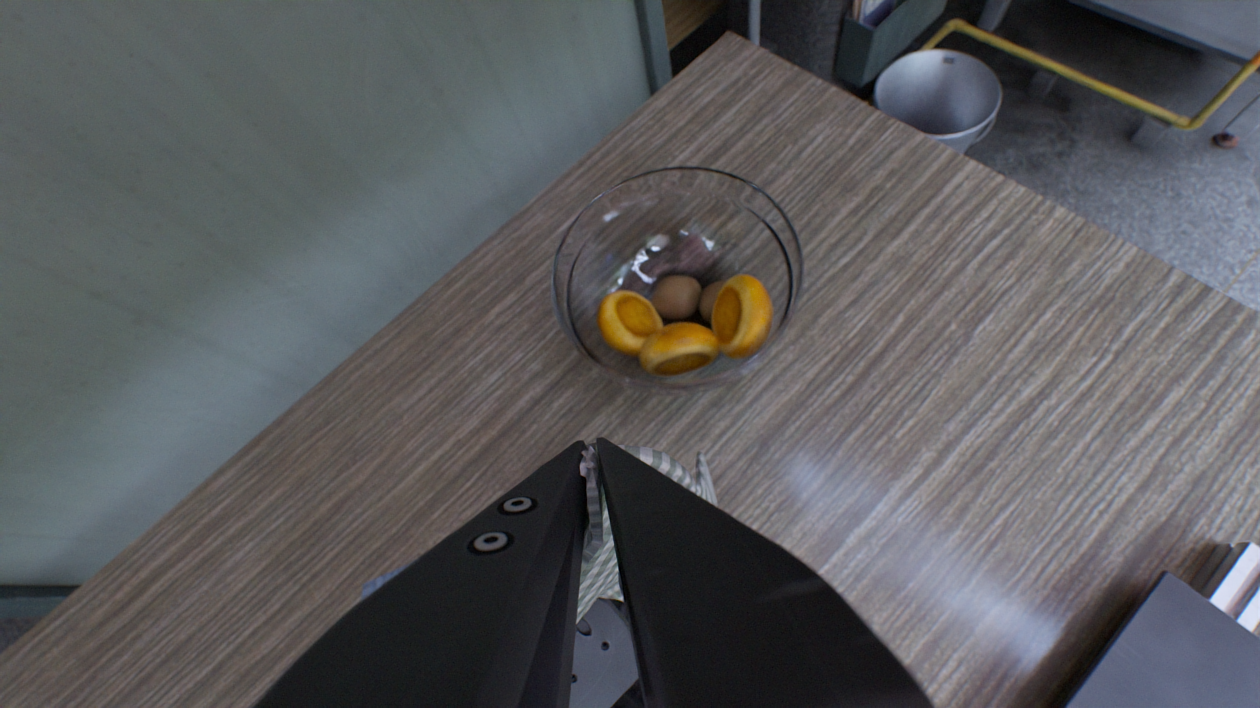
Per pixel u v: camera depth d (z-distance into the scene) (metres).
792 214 0.622
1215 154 1.429
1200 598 0.398
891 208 0.604
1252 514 0.443
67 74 0.431
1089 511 0.462
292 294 0.688
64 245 0.498
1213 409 0.477
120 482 0.688
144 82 0.466
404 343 0.640
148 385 0.634
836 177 0.631
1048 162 1.499
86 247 0.510
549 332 0.614
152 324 0.595
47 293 0.512
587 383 0.582
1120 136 1.493
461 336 0.631
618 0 0.750
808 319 0.570
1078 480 0.472
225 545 0.578
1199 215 1.373
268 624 0.539
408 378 0.621
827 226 0.608
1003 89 1.615
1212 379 0.486
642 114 0.717
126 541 0.751
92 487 0.666
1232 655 0.383
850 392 0.533
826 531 0.489
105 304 0.551
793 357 0.556
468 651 0.052
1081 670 0.422
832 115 0.666
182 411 0.685
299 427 0.619
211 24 0.472
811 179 0.636
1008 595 0.449
